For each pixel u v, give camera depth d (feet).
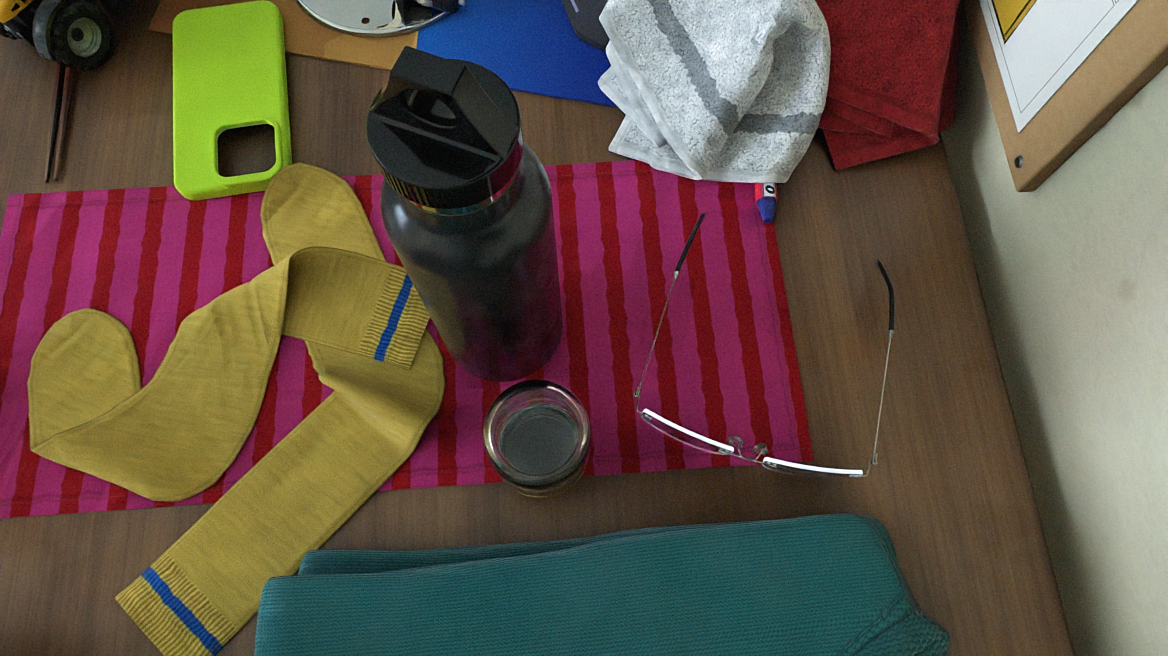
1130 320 1.307
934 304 1.629
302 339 1.561
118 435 1.470
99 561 1.423
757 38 1.542
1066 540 1.518
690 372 1.565
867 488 1.497
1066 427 1.496
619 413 1.533
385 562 1.366
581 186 1.702
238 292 1.560
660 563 1.313
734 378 1.563
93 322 1.566
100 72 1.779
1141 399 1.293
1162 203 1.221
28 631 1.381
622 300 1.614
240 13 1.787
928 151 1.754
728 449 1.407
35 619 1.388
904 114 1.672
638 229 1.670
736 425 1.530
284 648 1.251
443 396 1.538
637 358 1.572
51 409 1.504
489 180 0.909
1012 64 1.528
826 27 1.556
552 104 1.775
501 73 1.792
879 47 1.653
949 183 1.728
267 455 1.487
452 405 1.532
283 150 1.674
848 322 1.611
